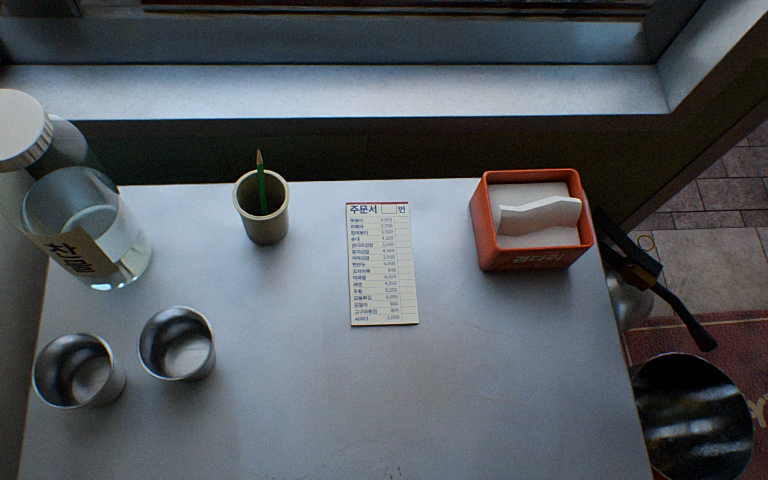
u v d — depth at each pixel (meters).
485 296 0.675
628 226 1.114
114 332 0.623
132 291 0.641
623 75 0.782
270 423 0.601
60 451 0.574
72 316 0.625
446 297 0.671
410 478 0.593
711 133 0.820
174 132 0.720
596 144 0.825
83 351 0.587
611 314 0.681
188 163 0.792
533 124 0.762
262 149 0.774
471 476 0.599
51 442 0.576
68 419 0.586
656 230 1.558
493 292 0.678
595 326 0.673
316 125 0.728
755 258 1.552
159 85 0.711
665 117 0.770
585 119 0.760
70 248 0.522
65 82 0.701
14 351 0.690
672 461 1.062
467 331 0.657
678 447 1.064
